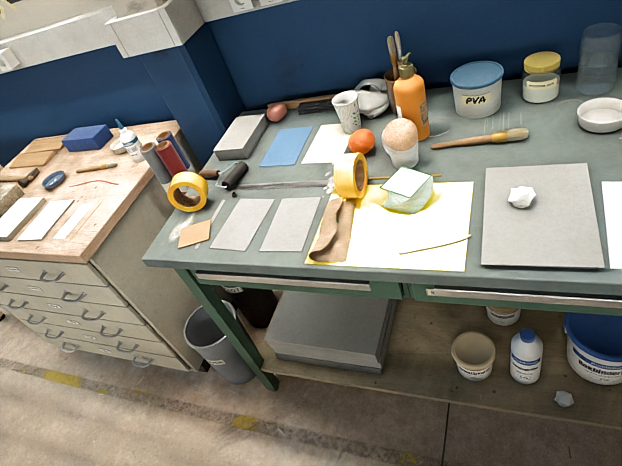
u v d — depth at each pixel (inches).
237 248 46.25
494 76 46.04
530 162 41.64
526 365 51.19
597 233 33.58
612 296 32.70
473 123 48.38
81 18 65.70
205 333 75.86
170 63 60.08
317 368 65.21
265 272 44.13
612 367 48.01
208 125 66.32
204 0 57.52
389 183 42.97
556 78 45.05
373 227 42.18
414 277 37.41
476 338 56.03
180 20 55.48
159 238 52.00
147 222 65.77
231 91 67.87
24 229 64.29
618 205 35.25
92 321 67.84
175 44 56.17
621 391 50.54
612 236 33.52
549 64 44.29
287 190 50.58
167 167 59.79
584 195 36.42
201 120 66.02
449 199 41.57
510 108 48.17
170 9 53.82
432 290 40.37
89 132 75.78
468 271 35.53
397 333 65.03
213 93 63.84
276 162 55.21
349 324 62.11
